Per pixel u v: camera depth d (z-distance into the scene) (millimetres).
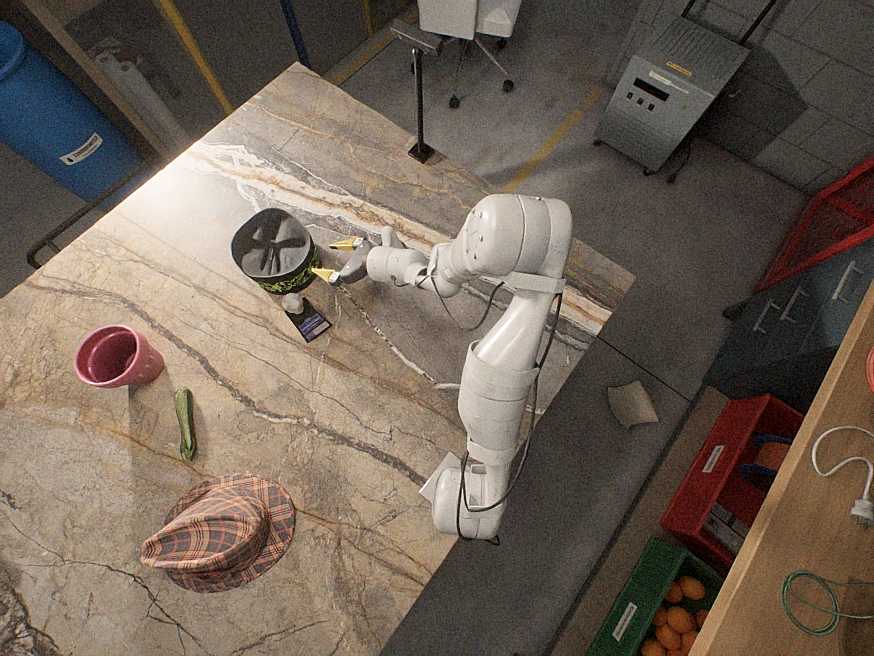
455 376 976
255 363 987
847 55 1721
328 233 1110
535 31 2666
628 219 2179
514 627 1560
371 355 994
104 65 1810
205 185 1163
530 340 466
